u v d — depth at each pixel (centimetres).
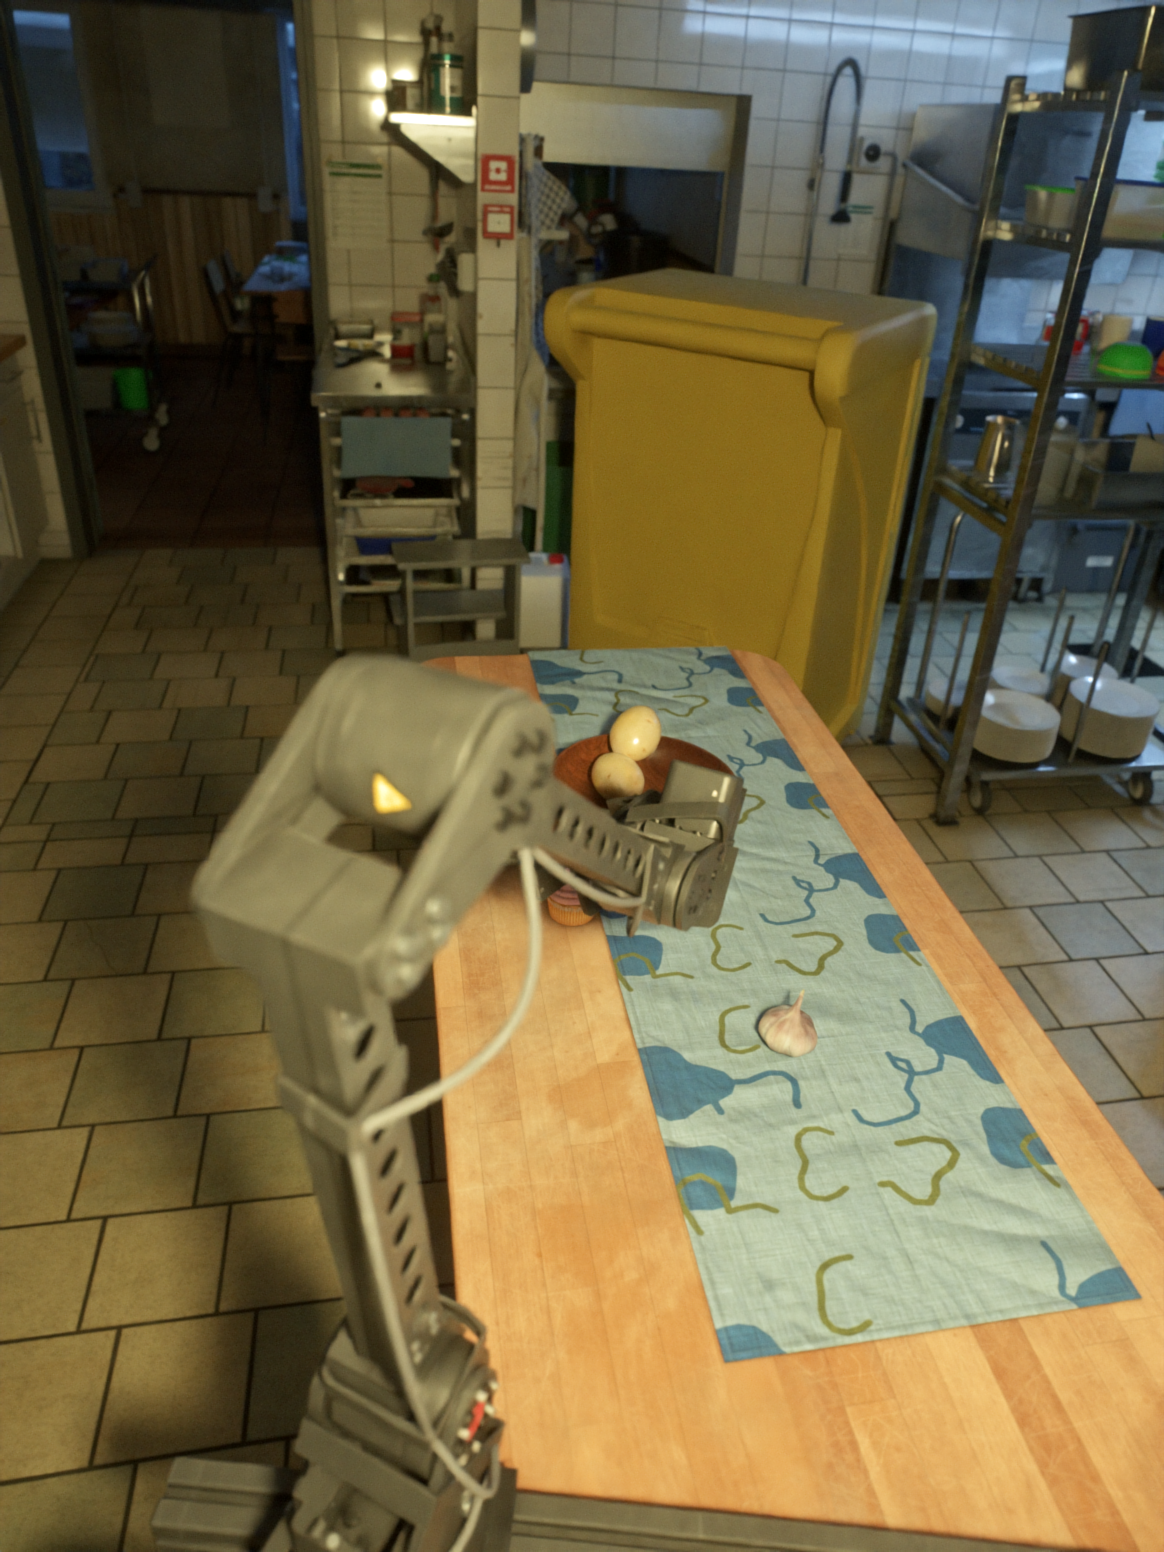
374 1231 43.6
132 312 775.4
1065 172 368.1
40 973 234.2
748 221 423.6
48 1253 178.0
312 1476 60.2
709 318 267.2
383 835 286.0
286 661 370.8
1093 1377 82.6
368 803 41.9
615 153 425.5
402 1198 48.6
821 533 273.2
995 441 288.1
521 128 413.8
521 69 302.7
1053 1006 243.0
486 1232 90.7
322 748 41.9
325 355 381.0
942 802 303.5
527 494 368.0
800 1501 74.0
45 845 274.0
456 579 380.5
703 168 434.7
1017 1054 111.8
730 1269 88.7
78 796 293.5
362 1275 50.2
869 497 289.5
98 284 531.5
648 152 427.4
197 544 462.8
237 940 38.3
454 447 393.8
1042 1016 240.0
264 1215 186.5
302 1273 177.6
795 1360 82.5
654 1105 103.3
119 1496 147.9
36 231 389.1
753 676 185.4
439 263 411.4
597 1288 86.8
